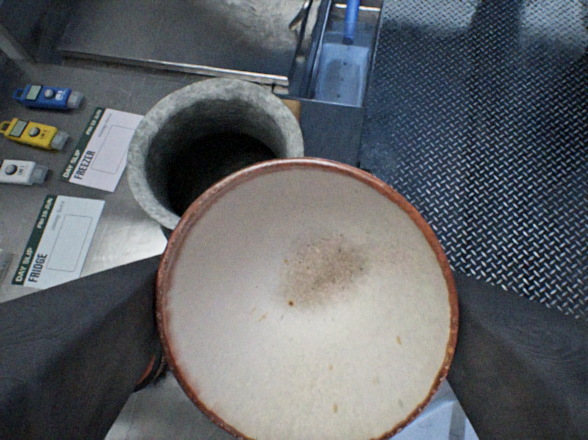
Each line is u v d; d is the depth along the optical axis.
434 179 1.473
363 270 0.136
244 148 0.448
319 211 0.132
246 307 0.136
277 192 0.118
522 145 1.505
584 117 1.535
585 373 0.061
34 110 0.568
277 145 0.346
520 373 0.066
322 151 0.515
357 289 0.137
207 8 0.657
